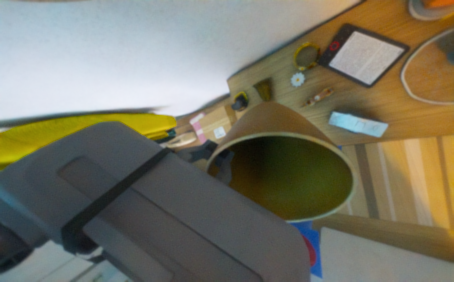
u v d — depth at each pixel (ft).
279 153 0.818
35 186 0.244
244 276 0.246
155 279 0.194
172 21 0.839
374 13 1.144
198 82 1.993
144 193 0.289
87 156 0.310
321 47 1.387
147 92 1.806
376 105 1.270
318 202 0.535
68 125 1.737
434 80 1.061
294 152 0.746
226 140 0.403
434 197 2.937
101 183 0.286
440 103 1.061
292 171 0.706
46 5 0.578
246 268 0.255
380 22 1.138
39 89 1.103
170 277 0.212
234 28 1.068
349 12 1.221
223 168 0.441
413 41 1.070
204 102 3.534
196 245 0.258
